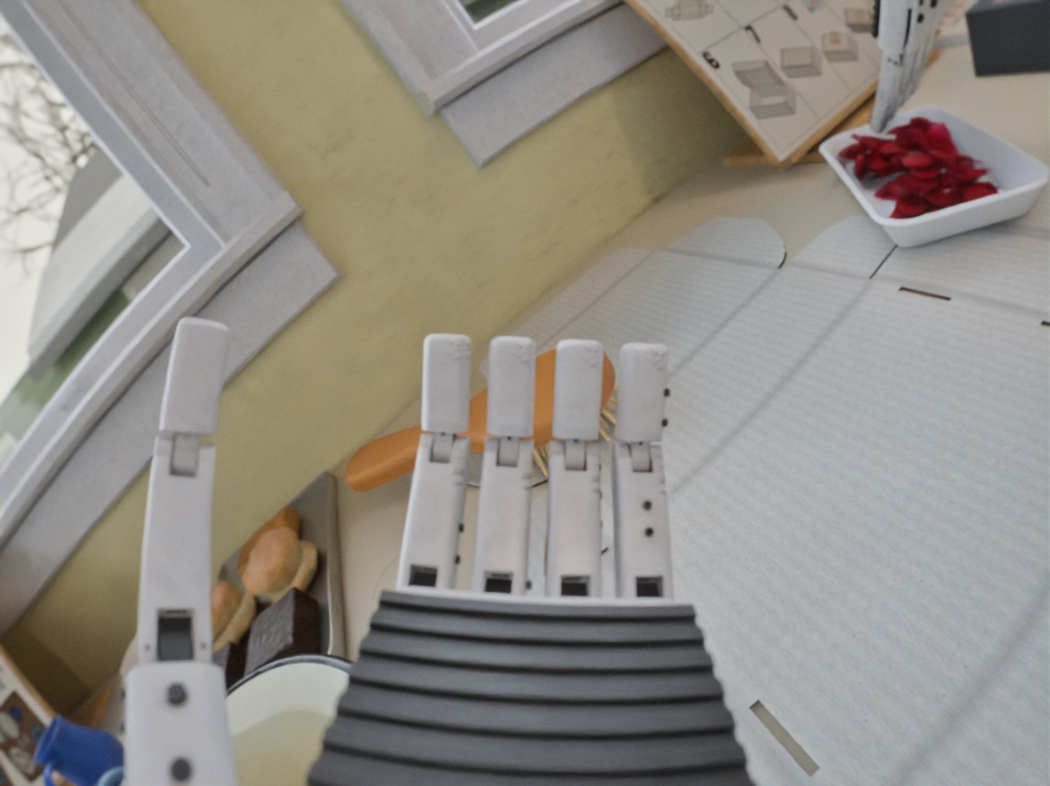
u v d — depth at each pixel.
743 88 0.378
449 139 0.439
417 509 0.122
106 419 0.384
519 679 0.076
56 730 0.261
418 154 0.433
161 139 0.328
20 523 0.371
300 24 0.345
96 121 0.342
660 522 0.119
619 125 0.496
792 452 0.201
